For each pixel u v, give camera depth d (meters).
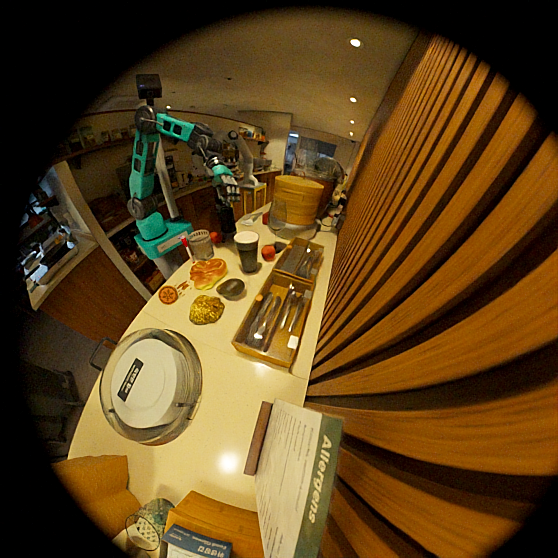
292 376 0.365
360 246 0.300
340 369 0.219
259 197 2.409
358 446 0.109
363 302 0.205
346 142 2.724
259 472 0.188
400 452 0.056
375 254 0.196
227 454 0.220
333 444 0.075
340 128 1.937
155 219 0.435
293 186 0.504
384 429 0.077
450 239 0.071
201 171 0.974
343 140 2.693
